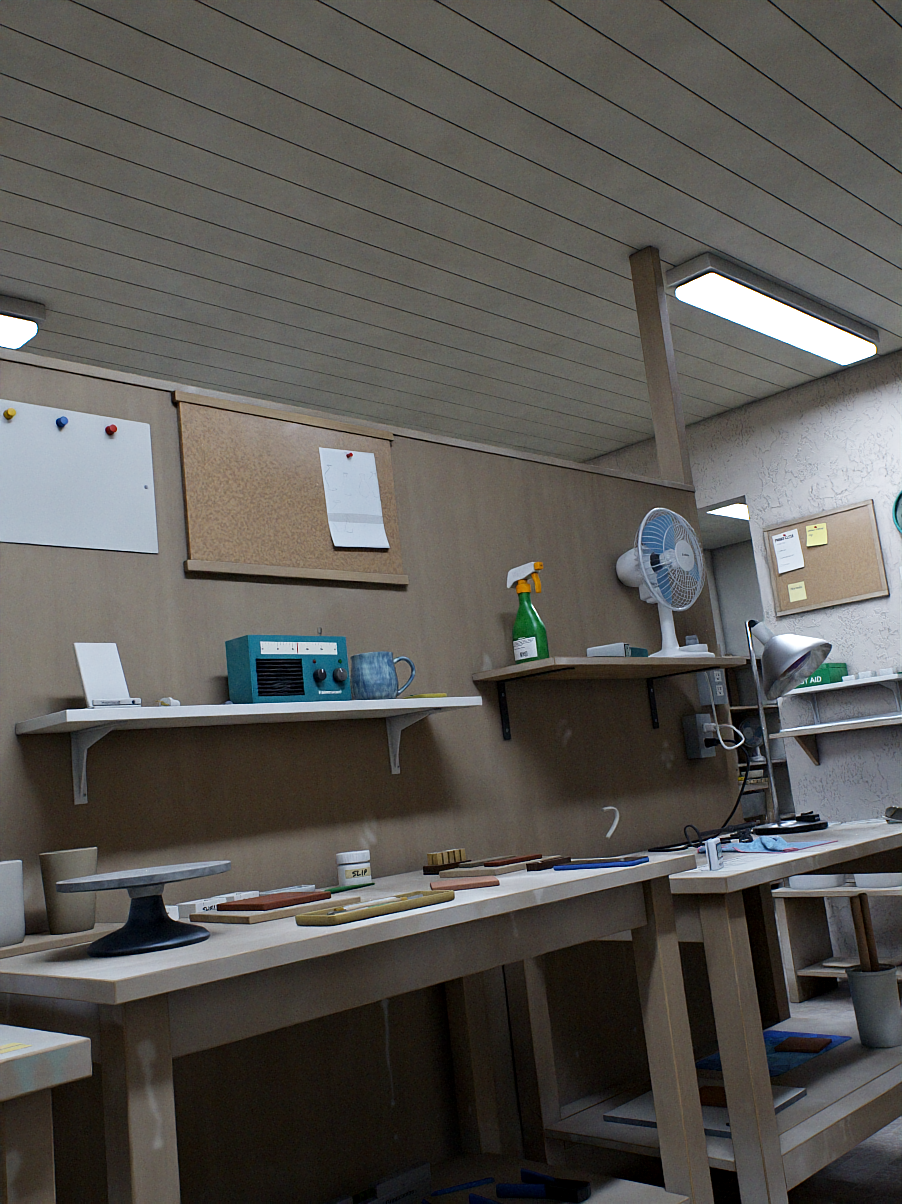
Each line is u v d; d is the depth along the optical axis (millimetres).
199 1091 1859
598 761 2762
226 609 2081
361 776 2229
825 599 4764
